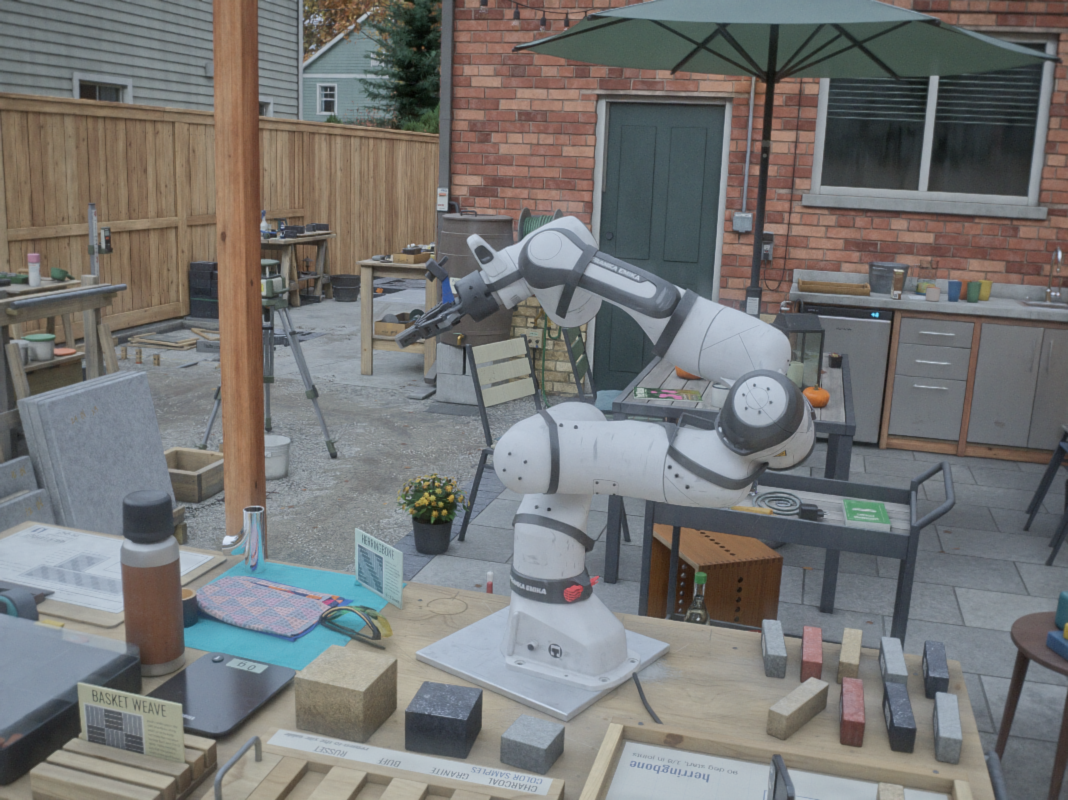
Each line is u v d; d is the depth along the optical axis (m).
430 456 5.766
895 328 6.131
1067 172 6.225
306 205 12.369
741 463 1.402
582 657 1.524
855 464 5.936
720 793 1.263
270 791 1.212
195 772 1.243
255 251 2.836
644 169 7.004
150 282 9.627
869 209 6.595
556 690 1.502
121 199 9.090
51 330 6.808
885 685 1.496
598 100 6.967
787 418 1.336
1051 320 5.884
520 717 1.373
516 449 1.444
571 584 1.554
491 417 6.724
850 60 4.912
